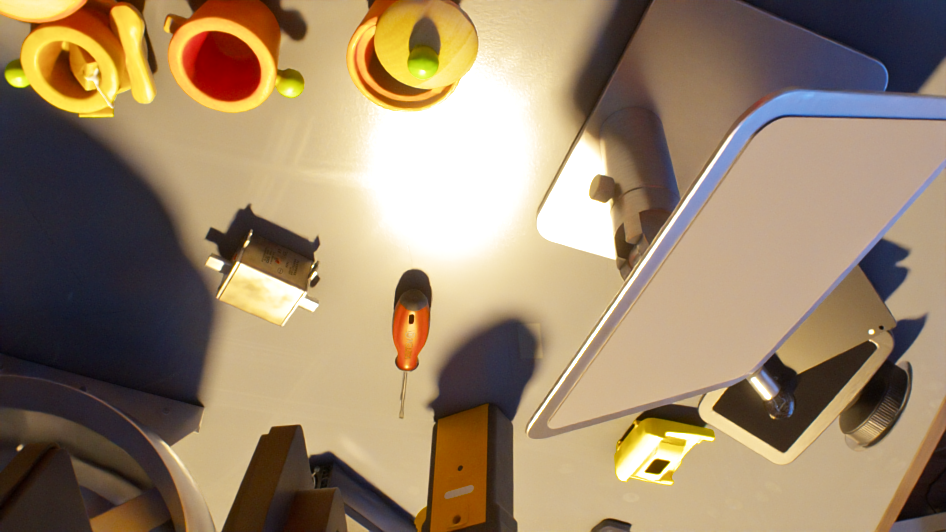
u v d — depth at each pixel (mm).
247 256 515
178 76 402
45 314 595
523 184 499
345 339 607
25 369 629
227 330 603
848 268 458
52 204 517
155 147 484
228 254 546
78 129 474
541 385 641
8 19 422
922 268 542
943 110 355
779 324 474
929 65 431
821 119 308
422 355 618
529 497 765
